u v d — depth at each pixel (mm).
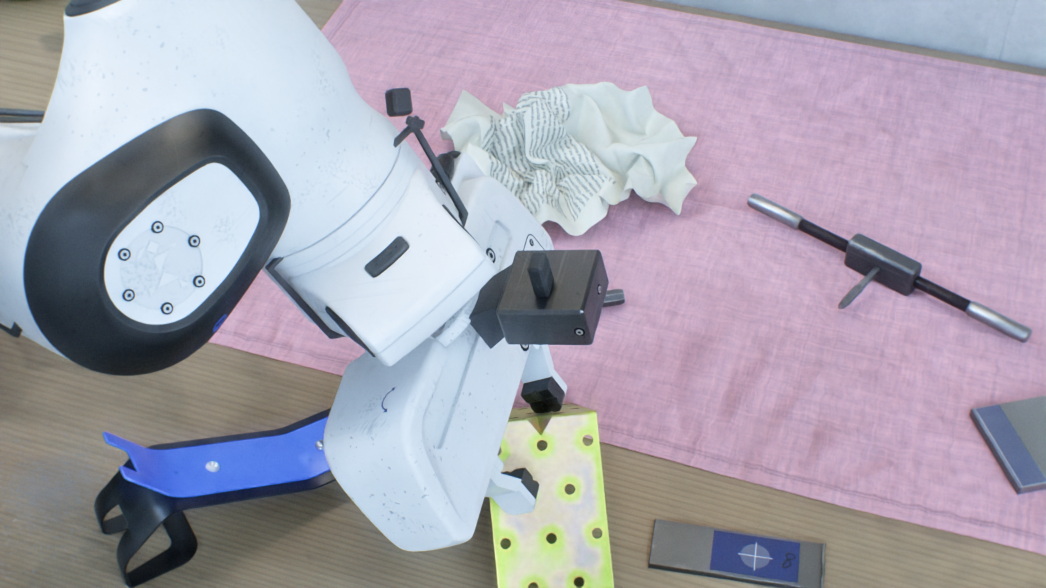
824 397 858
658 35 1132
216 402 861
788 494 808
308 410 856
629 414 849
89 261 552
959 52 1121
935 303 914
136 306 566
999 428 831
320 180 619
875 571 770
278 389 868
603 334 896
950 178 1003
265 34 591
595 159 994
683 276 934
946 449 828
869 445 831
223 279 582
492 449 697
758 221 972
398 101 658
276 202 594
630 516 798
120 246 556
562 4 1165
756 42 1124
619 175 1004
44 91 1087
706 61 1106
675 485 813
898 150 1025
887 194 991
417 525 660
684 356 883
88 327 563
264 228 588
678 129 1013
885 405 853
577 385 866
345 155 623
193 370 880
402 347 610
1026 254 946
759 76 1091
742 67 1099
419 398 645
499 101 1071
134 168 561
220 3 579
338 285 627
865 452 827
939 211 978
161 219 563
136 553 783
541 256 655
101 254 551
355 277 625
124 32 568
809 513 798
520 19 1150
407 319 606
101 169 561
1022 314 906
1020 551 779
